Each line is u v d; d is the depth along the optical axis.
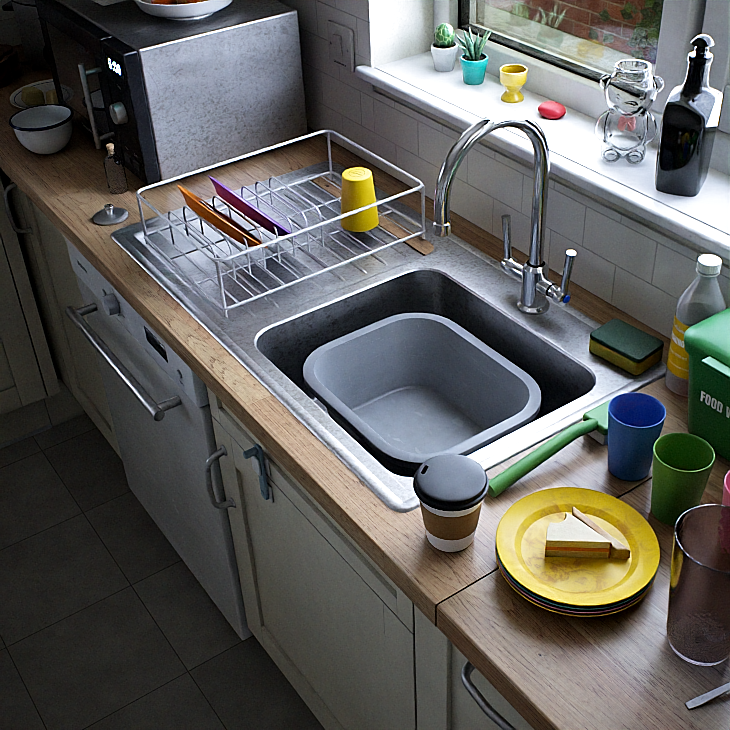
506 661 1.106
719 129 1.555
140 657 2.246
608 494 1.307
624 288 1.621
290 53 2.102
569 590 1.153
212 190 2.064
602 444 1.382
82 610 2.362
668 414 1.431
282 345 1.682
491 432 1.478
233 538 1.948
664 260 1.524
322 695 1.866
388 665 1.494
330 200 1.966
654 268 1.548
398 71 1.973
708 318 1.336
